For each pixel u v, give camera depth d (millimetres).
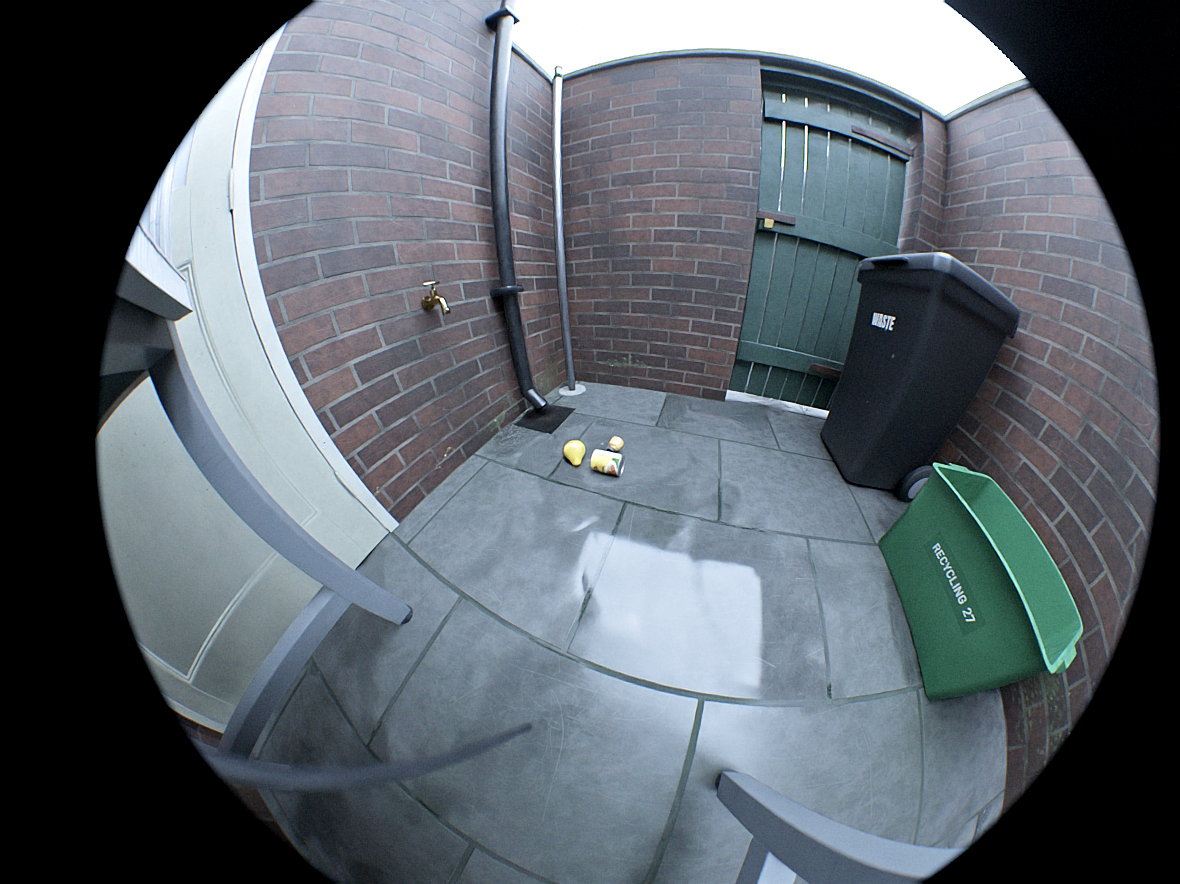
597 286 1121
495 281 771
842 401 790
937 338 322
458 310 657
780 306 973
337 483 362
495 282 773
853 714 175
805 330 988
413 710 189
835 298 836
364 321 371
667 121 538
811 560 502
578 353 1395
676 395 1341
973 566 161
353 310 333
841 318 875
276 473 205
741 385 1289
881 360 536
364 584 255
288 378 217
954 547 226
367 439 445
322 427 316
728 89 366
